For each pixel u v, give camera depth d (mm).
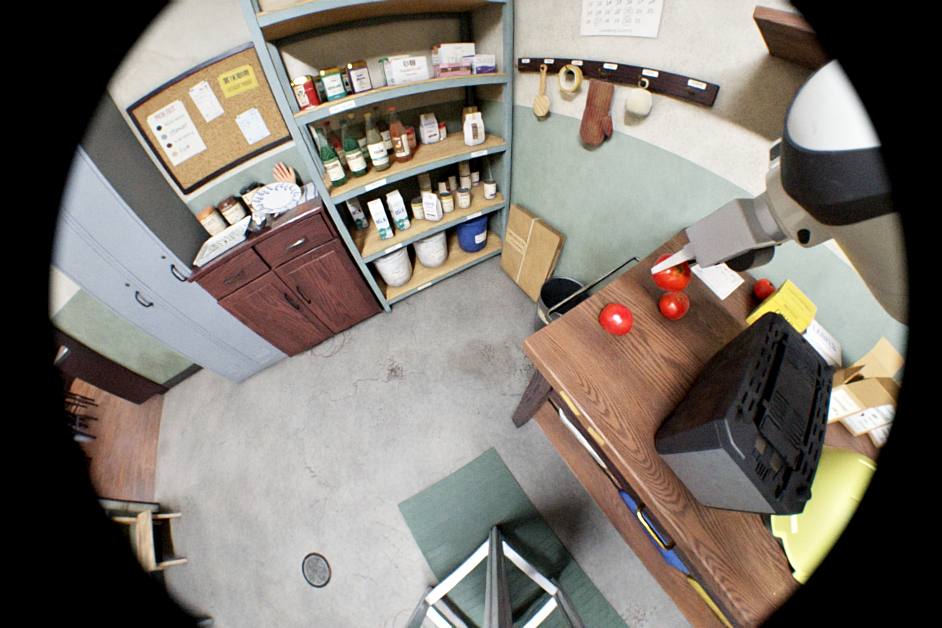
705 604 366
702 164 501
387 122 1130
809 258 330
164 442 913
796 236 117
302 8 378
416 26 819
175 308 741
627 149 690
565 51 644
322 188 848
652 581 572
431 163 1042
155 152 512
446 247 1652
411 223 1356
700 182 532
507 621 240
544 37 666
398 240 1258
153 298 637
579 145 855
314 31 623
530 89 888
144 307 619
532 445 1046
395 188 1450
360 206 1263
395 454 1040
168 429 979
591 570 659
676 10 305
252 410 1149
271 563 633
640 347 398
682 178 576
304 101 635
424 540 788
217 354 1036
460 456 1032
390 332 1496
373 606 583
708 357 367
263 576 580
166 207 612
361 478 960
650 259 543
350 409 1185
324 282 1139
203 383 1244
